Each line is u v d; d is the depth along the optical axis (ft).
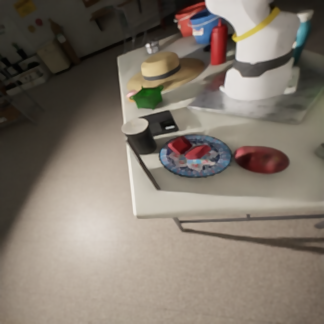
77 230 3.904
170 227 3.224
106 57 13.398
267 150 1.154
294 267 2.309
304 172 1.165
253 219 2.302
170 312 2.450
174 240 3.052
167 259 2.897
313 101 1.465
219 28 2.152
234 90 1.804
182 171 1.441
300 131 1.371
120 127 6.098
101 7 12.549
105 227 3.704
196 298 2.450
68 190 4.891
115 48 14.320
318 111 1.432
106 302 2.801
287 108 1.513
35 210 4.829
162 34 12.081
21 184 5.937
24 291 3.405
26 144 7.973
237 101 1.799
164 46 3.924
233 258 2.598
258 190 1.192
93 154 5.605
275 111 1.538
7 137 9.469
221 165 1.349
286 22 1.241
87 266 3.292
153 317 2.479
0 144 9.146
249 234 2.724
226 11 1.318
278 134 1.423
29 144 7.856
